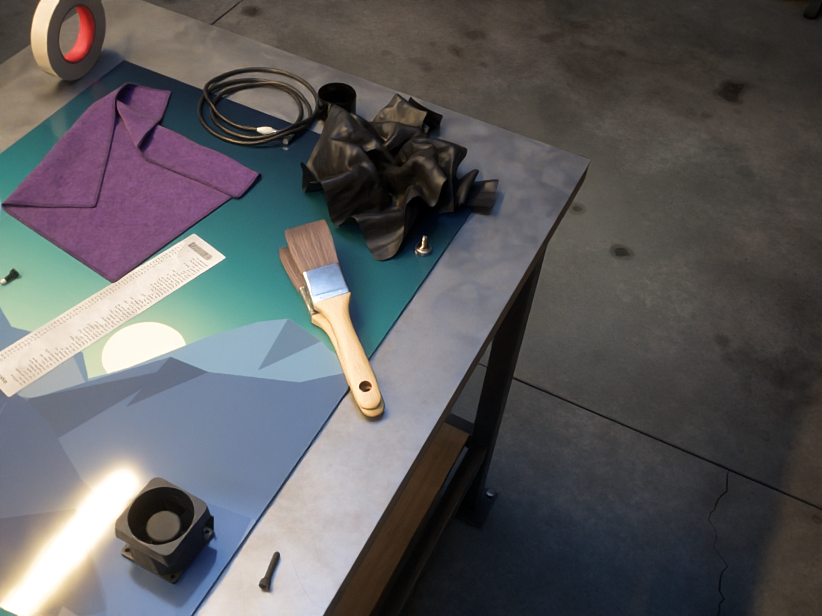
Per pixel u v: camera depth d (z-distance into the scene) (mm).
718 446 2030
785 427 2077
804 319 2303
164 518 834
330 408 968
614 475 1960
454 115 1325
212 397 966
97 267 1072
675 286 2346
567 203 1238
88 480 892
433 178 1104
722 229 2503
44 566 831
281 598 832
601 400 2089
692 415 2080
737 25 3212
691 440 2035
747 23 3226
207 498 888
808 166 2714
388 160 1184
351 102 1263
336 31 3002
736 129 2809
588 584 1792
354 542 873
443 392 997
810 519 1924
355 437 951
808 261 2444
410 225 1117
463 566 1797
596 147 2700
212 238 1120
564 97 2853
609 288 2325
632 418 2063
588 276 2347
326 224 1084
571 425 2038
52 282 1055
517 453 1979
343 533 879
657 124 2796
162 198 1156
